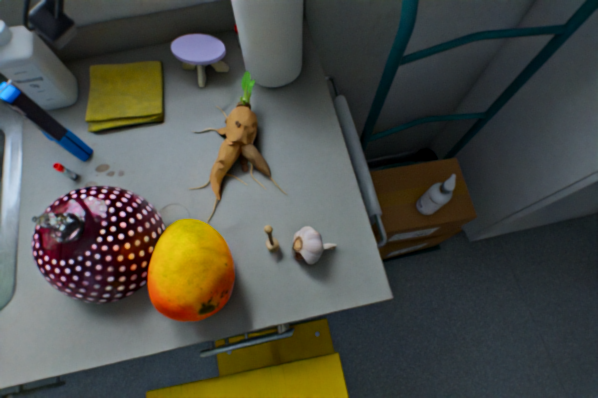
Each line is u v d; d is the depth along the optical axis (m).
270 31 0.528
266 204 0.576
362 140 0.891
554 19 0.794
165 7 0.642
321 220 0.565
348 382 1.291
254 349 1.325
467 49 0.950
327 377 0.580
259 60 0.590
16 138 0.628
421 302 1.378
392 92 1.066
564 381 1.274
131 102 0.635
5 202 0.587
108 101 0.636
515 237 1.454
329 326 1.358
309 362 0.588
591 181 0.790
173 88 0.659
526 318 1.348
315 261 0.507
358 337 1.342
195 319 0.462
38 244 0.457
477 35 0.646
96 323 0.521
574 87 0.780
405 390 1.278
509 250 1.437
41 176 0.605
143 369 1.324
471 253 1.437
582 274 1.397
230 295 0.483
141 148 0.618
